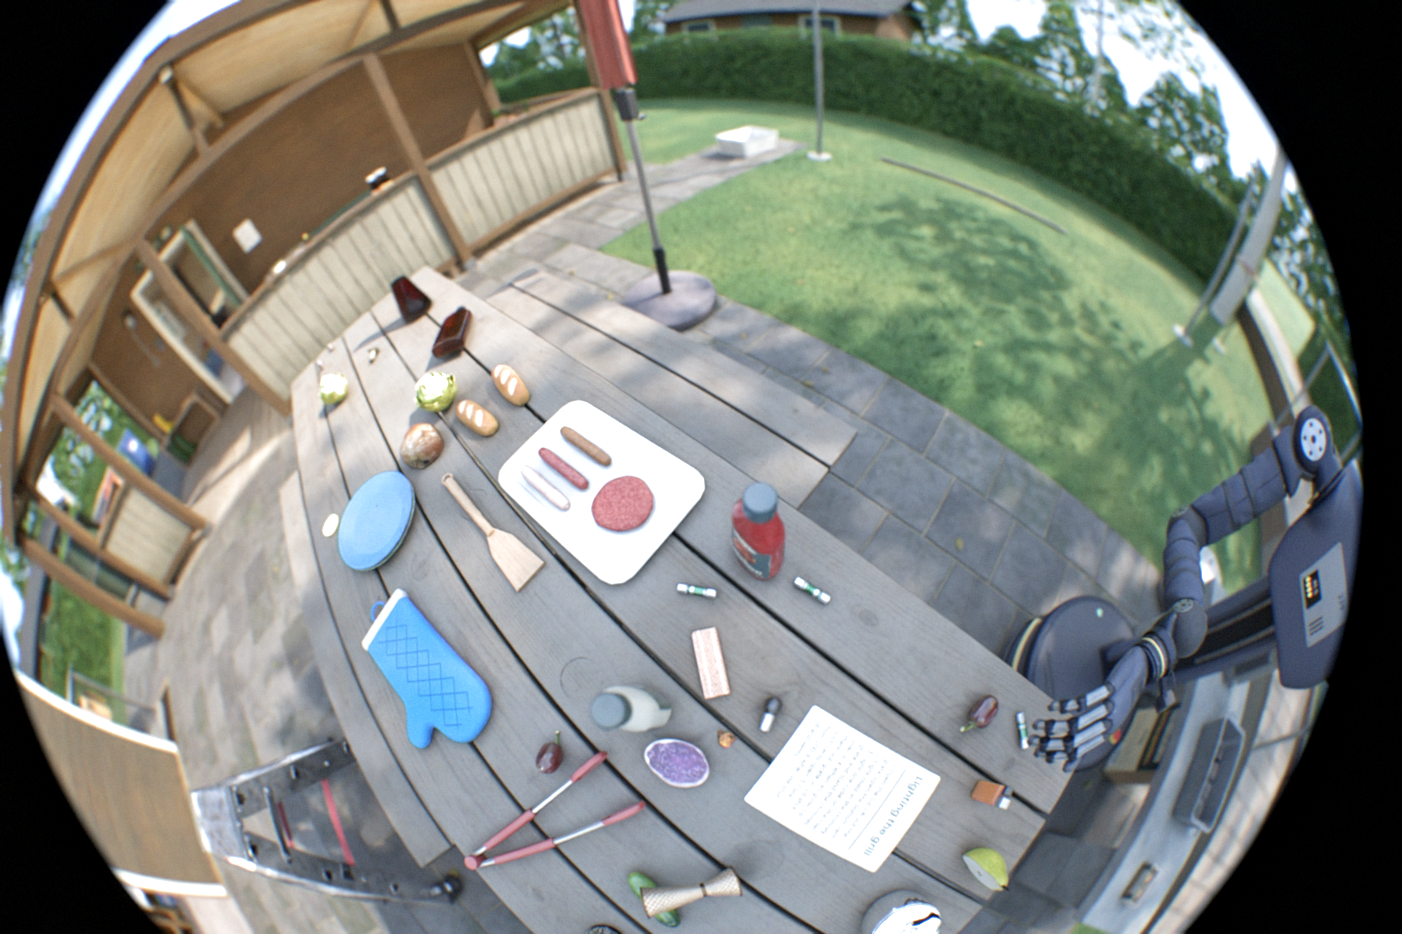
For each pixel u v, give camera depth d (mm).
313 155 2424
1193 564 239
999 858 232
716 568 581
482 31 2424
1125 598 901
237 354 1716
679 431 697
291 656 1336
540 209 2953
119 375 1532
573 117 2570
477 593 597
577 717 481
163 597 1661
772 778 404
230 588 1621
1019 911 443
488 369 887
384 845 873
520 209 2834
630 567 570
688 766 410
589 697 494
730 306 2000
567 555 609
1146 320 1554
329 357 1157
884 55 3230
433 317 1089
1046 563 1078
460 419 783
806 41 3755
